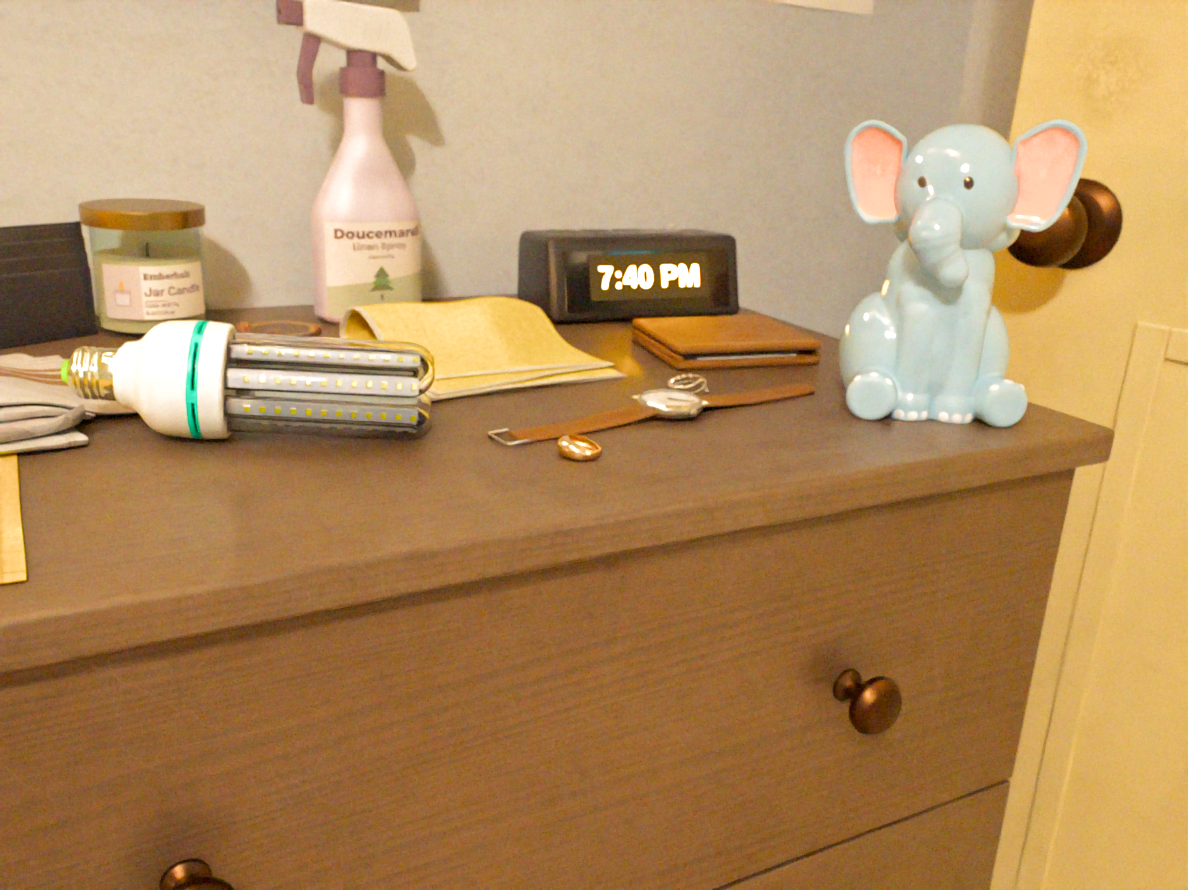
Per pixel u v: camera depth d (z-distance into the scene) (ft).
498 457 1.762
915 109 3.670
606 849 1.819
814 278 3.688
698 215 3.377
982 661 2.177
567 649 1.642
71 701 1.294
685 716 1.812
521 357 2.251
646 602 1.690
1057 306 2.562
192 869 1.431
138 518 1.461
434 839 1.631
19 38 2.378
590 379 2.226
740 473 1.744
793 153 3.480
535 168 3.058
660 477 1.709
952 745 2.217
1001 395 2.026
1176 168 2.326
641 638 1.709
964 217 1.931
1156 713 2.586
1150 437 2.469
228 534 1.425
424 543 1.428
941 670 2.120
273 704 1.426
